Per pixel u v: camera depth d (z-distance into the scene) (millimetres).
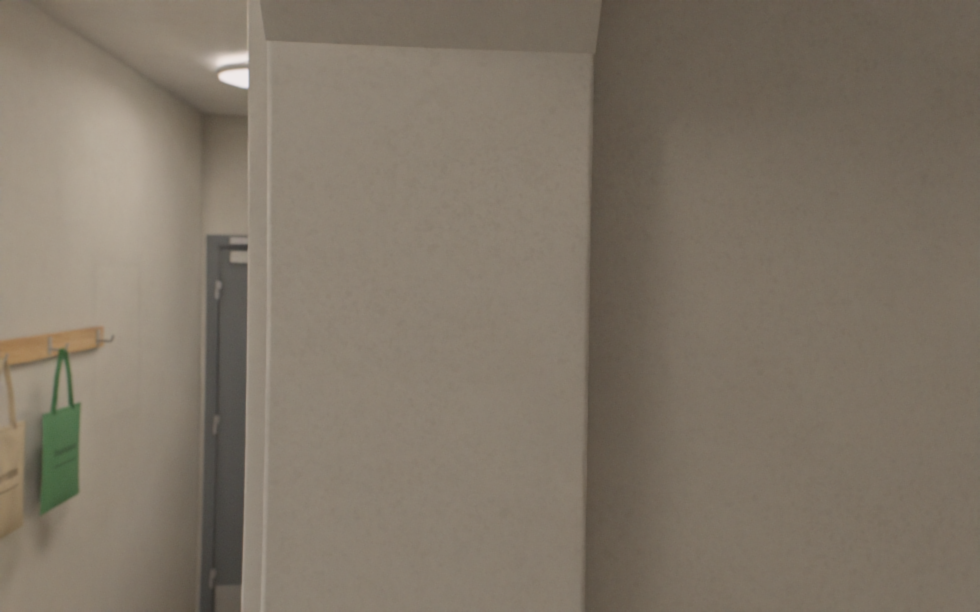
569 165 835
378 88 821
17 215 2950
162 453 4385
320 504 828
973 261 927
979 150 924
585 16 810
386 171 824
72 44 3351
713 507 916
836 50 911
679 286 907
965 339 928
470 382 835
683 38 900
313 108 818
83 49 3444
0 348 2827
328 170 820
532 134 832
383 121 822
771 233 912
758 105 907
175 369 4548
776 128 909
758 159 908
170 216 4434
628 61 896
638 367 906
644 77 898
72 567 3430
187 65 3817
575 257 838
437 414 833
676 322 908
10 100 2909
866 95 914
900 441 927
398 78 822
